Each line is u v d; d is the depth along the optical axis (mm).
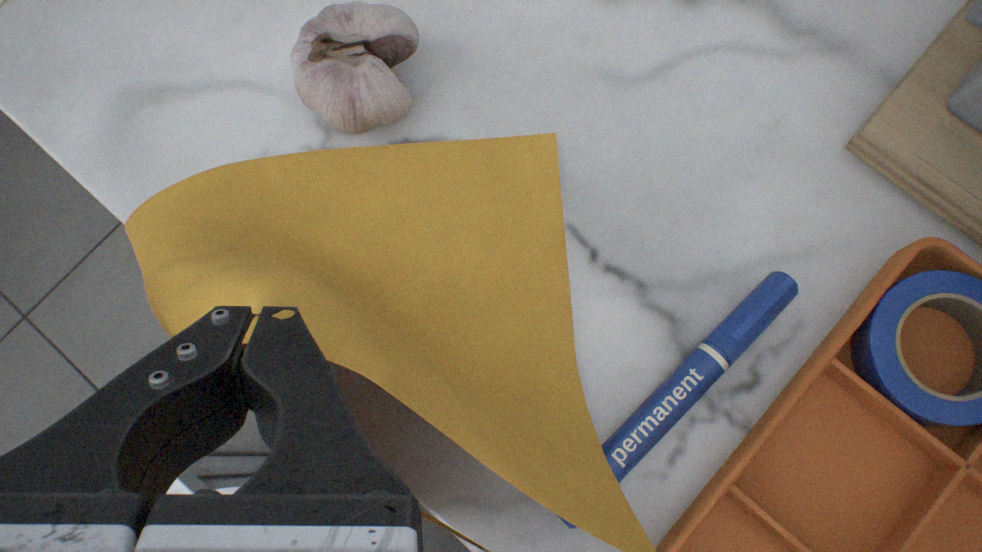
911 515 296
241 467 991
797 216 334
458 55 357
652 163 342
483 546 308
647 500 310
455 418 212
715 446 314
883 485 305
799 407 312
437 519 314
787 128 344
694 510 292
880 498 304
